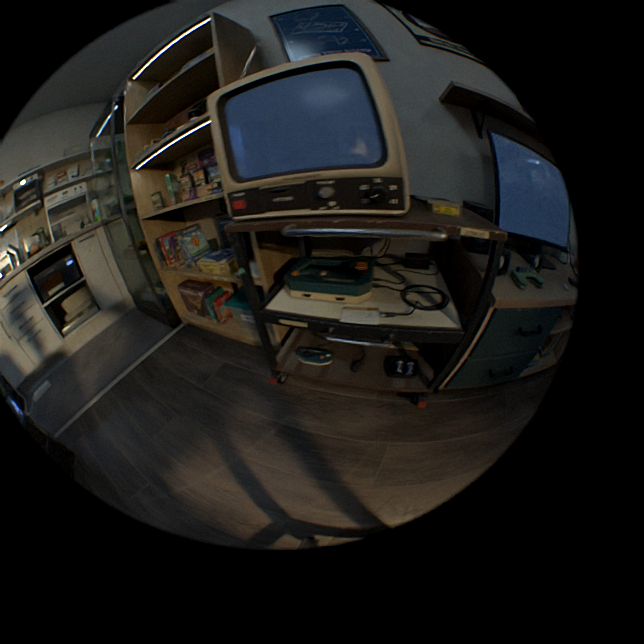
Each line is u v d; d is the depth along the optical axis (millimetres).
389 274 585
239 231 426
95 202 1062
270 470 354
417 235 230
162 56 381
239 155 368
